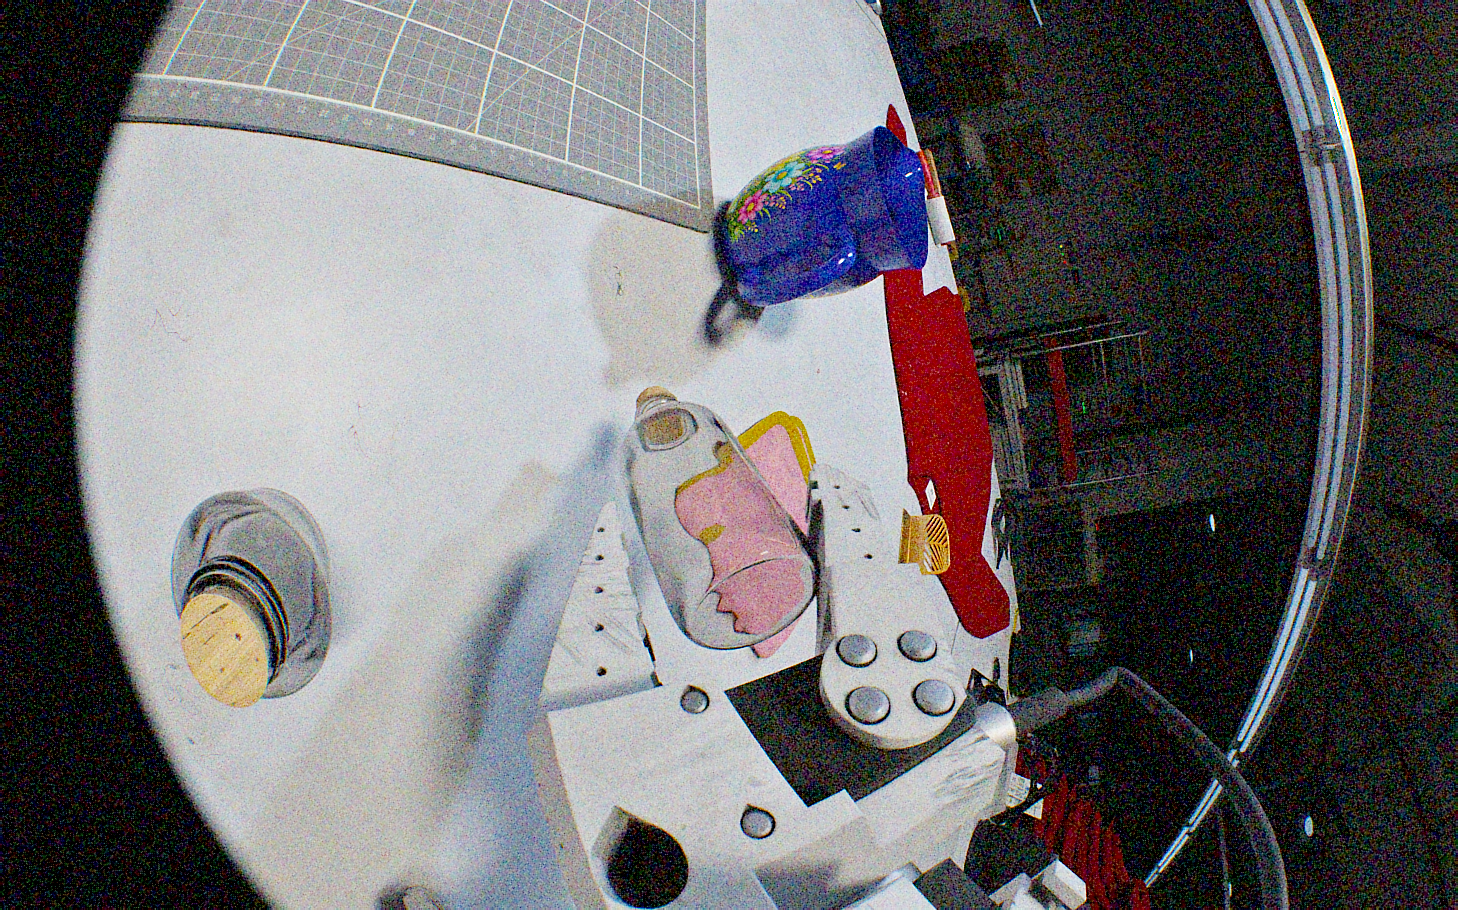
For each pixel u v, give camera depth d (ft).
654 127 0.727
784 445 0.985
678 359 0.758
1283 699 3.365
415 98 0.286
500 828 0.223
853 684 0.183
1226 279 15.841
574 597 0.223
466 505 0.364
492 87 0.395
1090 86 15.318
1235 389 16.955
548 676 0.164
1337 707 8.067
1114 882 1.889
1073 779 33.706
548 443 0.492
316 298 0.208
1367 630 5.610
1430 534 3.352
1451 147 2.873
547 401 0.501
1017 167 17.409
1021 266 17.972
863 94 2.217
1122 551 49.152
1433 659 4.395
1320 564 2.848
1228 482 12.729
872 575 0.254
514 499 0.428
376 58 0.213
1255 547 13.186
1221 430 13.571
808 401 1.172
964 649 2.227
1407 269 6.641
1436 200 4.746
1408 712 3.073
